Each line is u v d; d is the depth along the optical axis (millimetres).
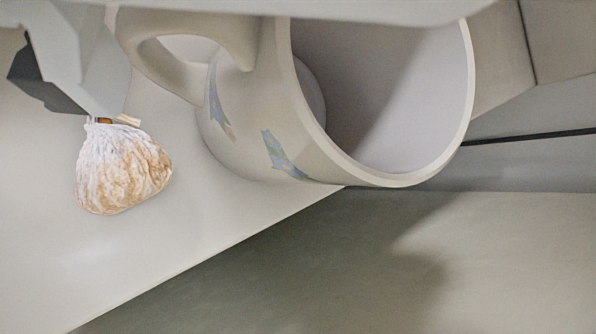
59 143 142
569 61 304
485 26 293
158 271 160
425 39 136
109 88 83
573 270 214
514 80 313
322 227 446
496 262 248
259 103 104
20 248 135
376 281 279
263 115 105
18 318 135
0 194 133
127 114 155
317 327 248
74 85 72
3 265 133
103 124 135
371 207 455
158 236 161
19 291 135
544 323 183
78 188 131
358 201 499
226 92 124
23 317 136
